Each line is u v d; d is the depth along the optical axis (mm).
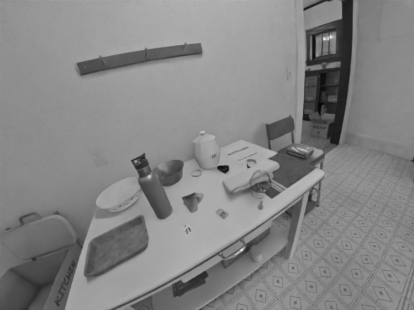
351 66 1592
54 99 588
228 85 951
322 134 2408
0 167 553
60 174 692
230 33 838
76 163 713
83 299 315
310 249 958
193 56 796
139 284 344
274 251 839
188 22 723
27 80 516
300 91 1262
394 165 1399
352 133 2001
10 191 599
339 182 1451
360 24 1403
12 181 593
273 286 819
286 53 1074
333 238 973
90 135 704
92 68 605
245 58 938
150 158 885
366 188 1270
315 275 802
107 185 821
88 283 356
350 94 1770
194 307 662
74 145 684
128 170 849
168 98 816
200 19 741
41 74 534
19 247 583
